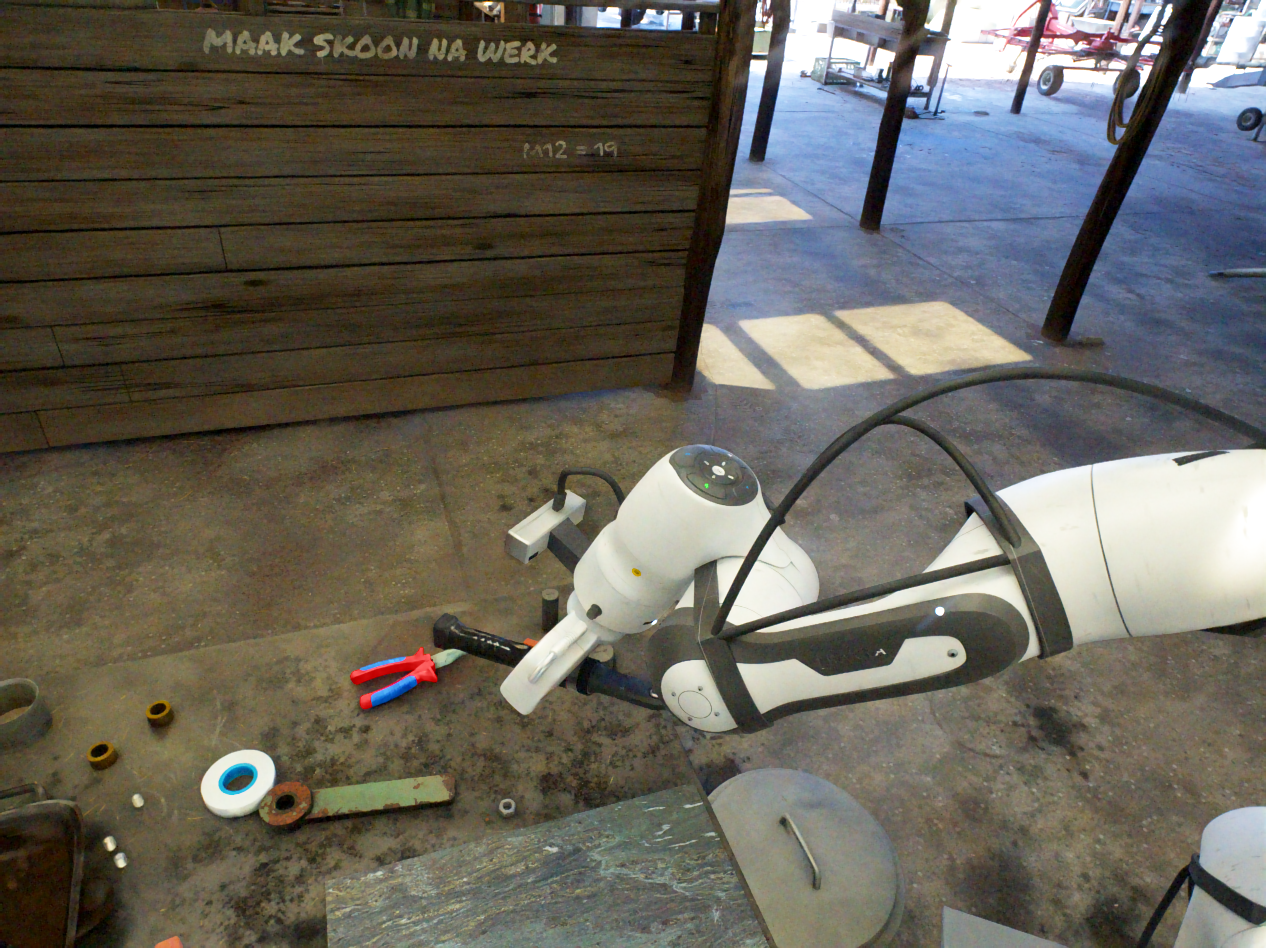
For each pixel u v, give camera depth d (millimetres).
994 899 1841
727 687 549
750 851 1375
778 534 636
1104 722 2286
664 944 889
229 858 933
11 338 2665
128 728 1064
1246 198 7488
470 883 928
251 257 2765
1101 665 2467
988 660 491
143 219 2595
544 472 3085
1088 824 2016
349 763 1045
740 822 1418
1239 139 9951
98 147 2447
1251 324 4886
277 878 919
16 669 2162
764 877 1339
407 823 984
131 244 2624
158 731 1063
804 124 8775
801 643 528
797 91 10457
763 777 1496
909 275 5150
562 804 1020
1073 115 10495
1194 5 3530
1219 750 2234
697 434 3391
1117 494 475
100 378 2828
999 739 2210
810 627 531
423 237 2917
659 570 640
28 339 2683
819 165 7330
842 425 3540
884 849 1397
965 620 485
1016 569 480
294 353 3003
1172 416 3835
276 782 1013
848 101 10130
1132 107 11390
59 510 2701
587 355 3420
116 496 2782
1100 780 2125
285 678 1149
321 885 916
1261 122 9846
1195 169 8376
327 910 893
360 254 2878
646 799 1032
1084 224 4151
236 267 2768
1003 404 3810
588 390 3521
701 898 934
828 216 6066
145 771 1015
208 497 2814
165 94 2427
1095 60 11244
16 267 2555
